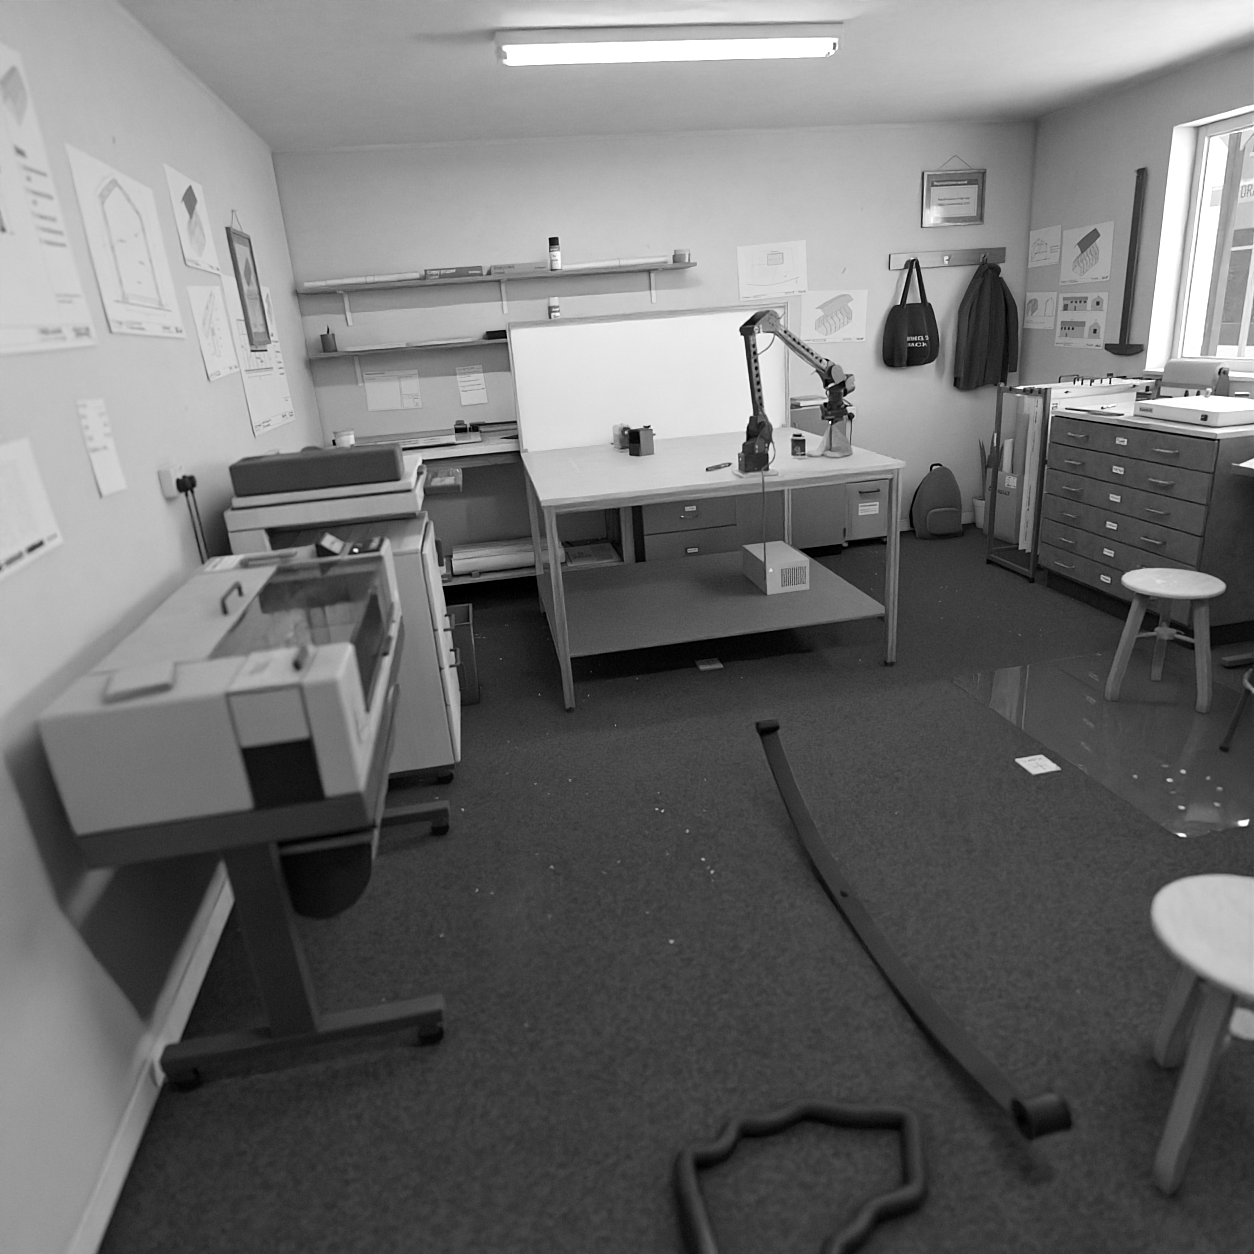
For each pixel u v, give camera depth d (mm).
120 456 2062
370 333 4726
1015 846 2389
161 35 2646
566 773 2962
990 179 5081
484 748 3182
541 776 2954
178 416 2506
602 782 2887
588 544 5148
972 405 5521
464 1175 1572
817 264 5055
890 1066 1732
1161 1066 1676
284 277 4317
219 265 3147
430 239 4632
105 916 1699
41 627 1605
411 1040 1886
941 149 4973
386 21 2692
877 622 4128
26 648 1544
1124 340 4550
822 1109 1614
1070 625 3913
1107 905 2133
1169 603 3143
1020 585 4492
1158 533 3581
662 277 4917
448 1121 1684
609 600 3997
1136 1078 1660
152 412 2305
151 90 2619
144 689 1442
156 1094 1783
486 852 2548
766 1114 1610
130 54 2470
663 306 4970
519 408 4235
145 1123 1718
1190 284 4303
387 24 2719
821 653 3813
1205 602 2947
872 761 2889
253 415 3348
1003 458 5285
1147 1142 1533
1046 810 2543
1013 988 1902
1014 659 3599
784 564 3879
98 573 1868
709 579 4198
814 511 5099
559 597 3267
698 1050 1806
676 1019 1891
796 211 4936
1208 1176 1464
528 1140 1632
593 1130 1643
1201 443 3304
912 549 5275
